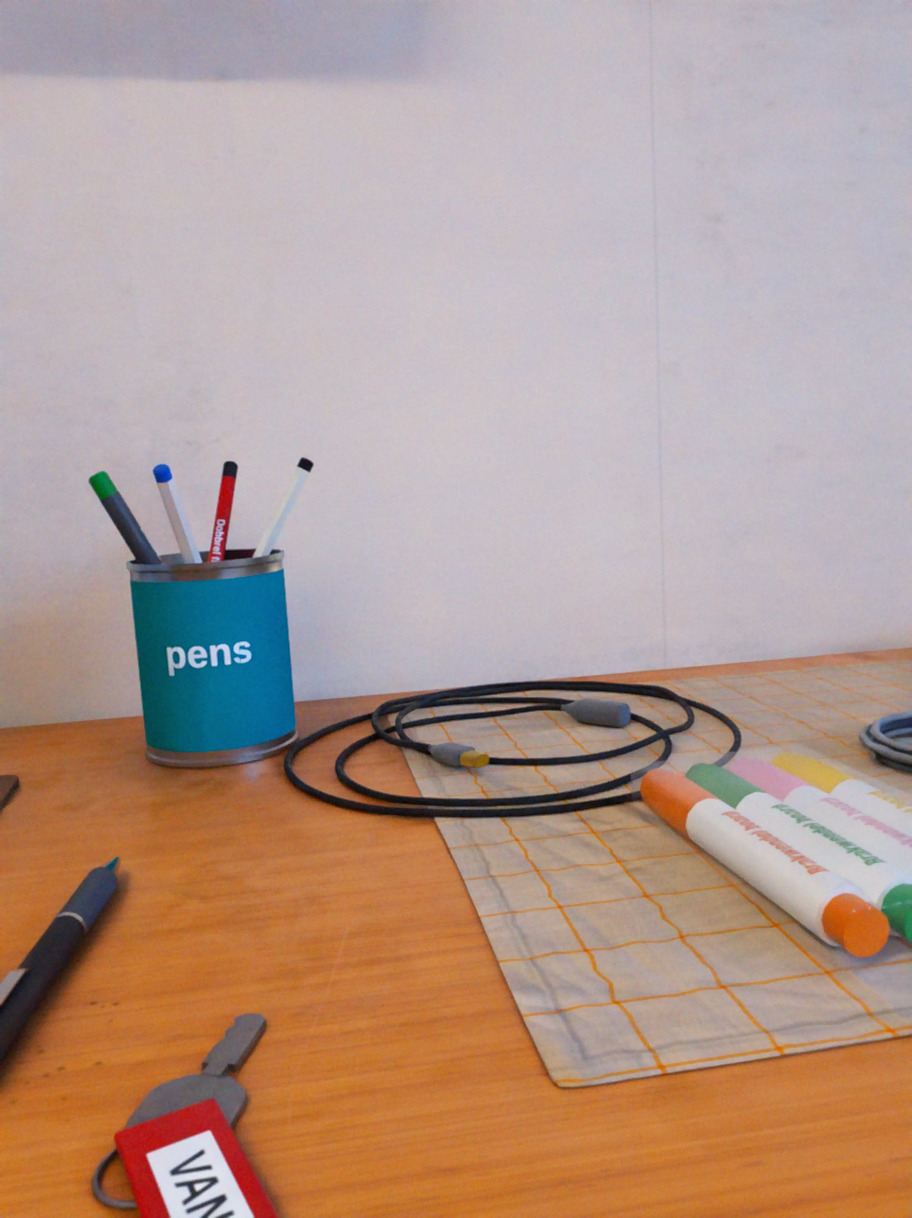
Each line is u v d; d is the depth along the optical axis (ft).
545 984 0.895
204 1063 0.798
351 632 2.116
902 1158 0.663
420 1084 0.766
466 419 2.096
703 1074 0.760
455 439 2.098
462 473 2.110
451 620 2.147
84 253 1.939
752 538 2.231
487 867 1.155
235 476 1.845
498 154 2.038
